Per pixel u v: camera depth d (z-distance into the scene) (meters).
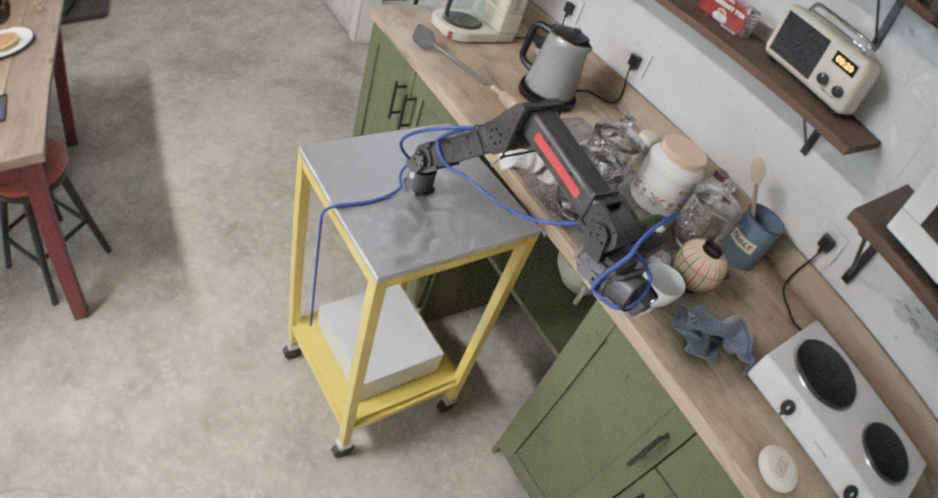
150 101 2.544
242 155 2.459
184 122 2.505
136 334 1.721
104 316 1.720
